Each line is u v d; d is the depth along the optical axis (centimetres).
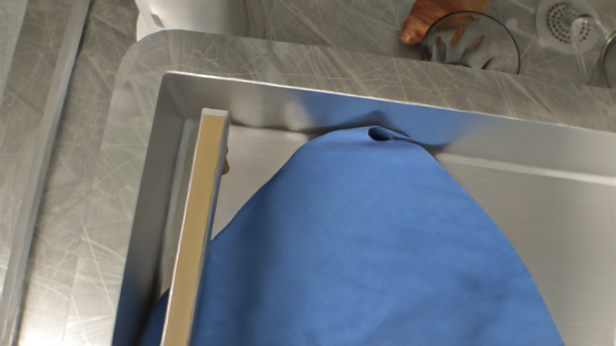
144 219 52.6
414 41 78.4
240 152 60.8
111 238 49.3
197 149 52.3
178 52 52.3
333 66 52.0
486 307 57.3
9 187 76.8
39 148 75.7
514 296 58.0
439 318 56.0
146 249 54.3
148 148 51.0
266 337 57.2
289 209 59.1
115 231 49.4
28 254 75.2
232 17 71.5
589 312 57.9
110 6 81.4
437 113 52.4
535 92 51.6
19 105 78.8
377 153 60.2
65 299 74.2
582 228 59.4
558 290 58.3
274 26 80.8
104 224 49.5
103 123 78.3
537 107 51.4
